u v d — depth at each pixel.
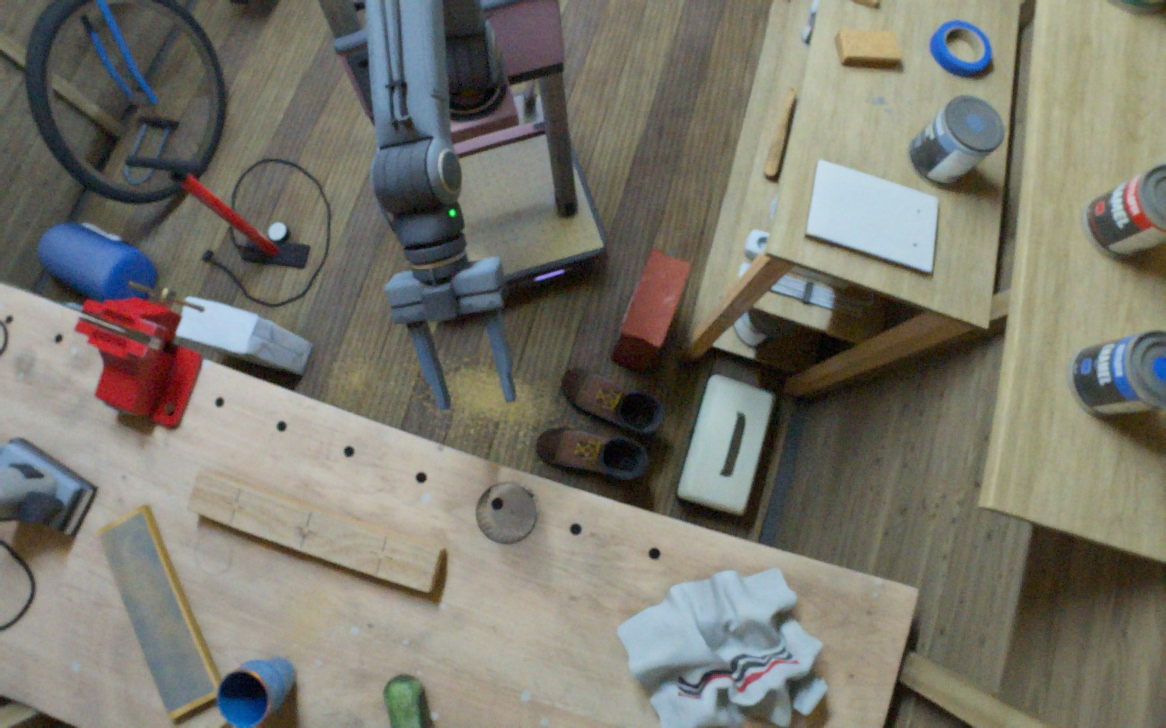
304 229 1.883
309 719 0.793
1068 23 0.610
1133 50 0.603
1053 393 0.522
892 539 1.061
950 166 0.873
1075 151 0.576
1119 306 0.540
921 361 1.160
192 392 0.890
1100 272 0.547
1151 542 0.493
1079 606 0.607
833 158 0.944
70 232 1.682
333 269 1.854
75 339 0.909
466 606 0.828
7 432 0.877
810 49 0.991
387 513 0.854
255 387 0.891
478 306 0.650
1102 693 0.549
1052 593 0.649
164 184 1.784
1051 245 0.553
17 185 1.691
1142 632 0.531
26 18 1.567
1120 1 0.609
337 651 0.813
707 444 1.583
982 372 0.936
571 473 1.727
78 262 1.644
